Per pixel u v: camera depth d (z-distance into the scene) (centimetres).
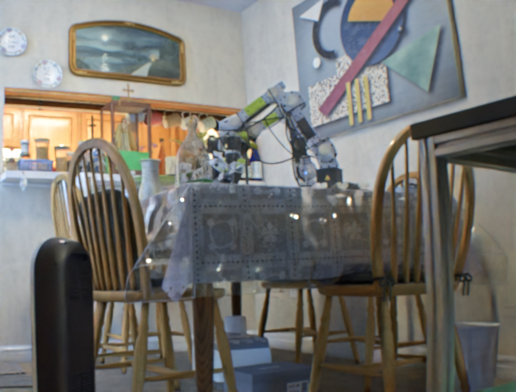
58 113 608.6
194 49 415.6
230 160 233.6
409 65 282.3
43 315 165.2
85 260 174.9
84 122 618.6
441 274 107.0
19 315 361.8
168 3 409.9
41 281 165.7
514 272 233.3
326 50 341.6
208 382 175.1
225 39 425.8
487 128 96.2
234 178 229.0
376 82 305.0
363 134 321.1
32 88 370.9
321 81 347.5
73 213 217.9
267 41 403.1
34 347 166.4
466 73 253.2
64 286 165.3
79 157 206.7
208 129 436.4
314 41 351.4
